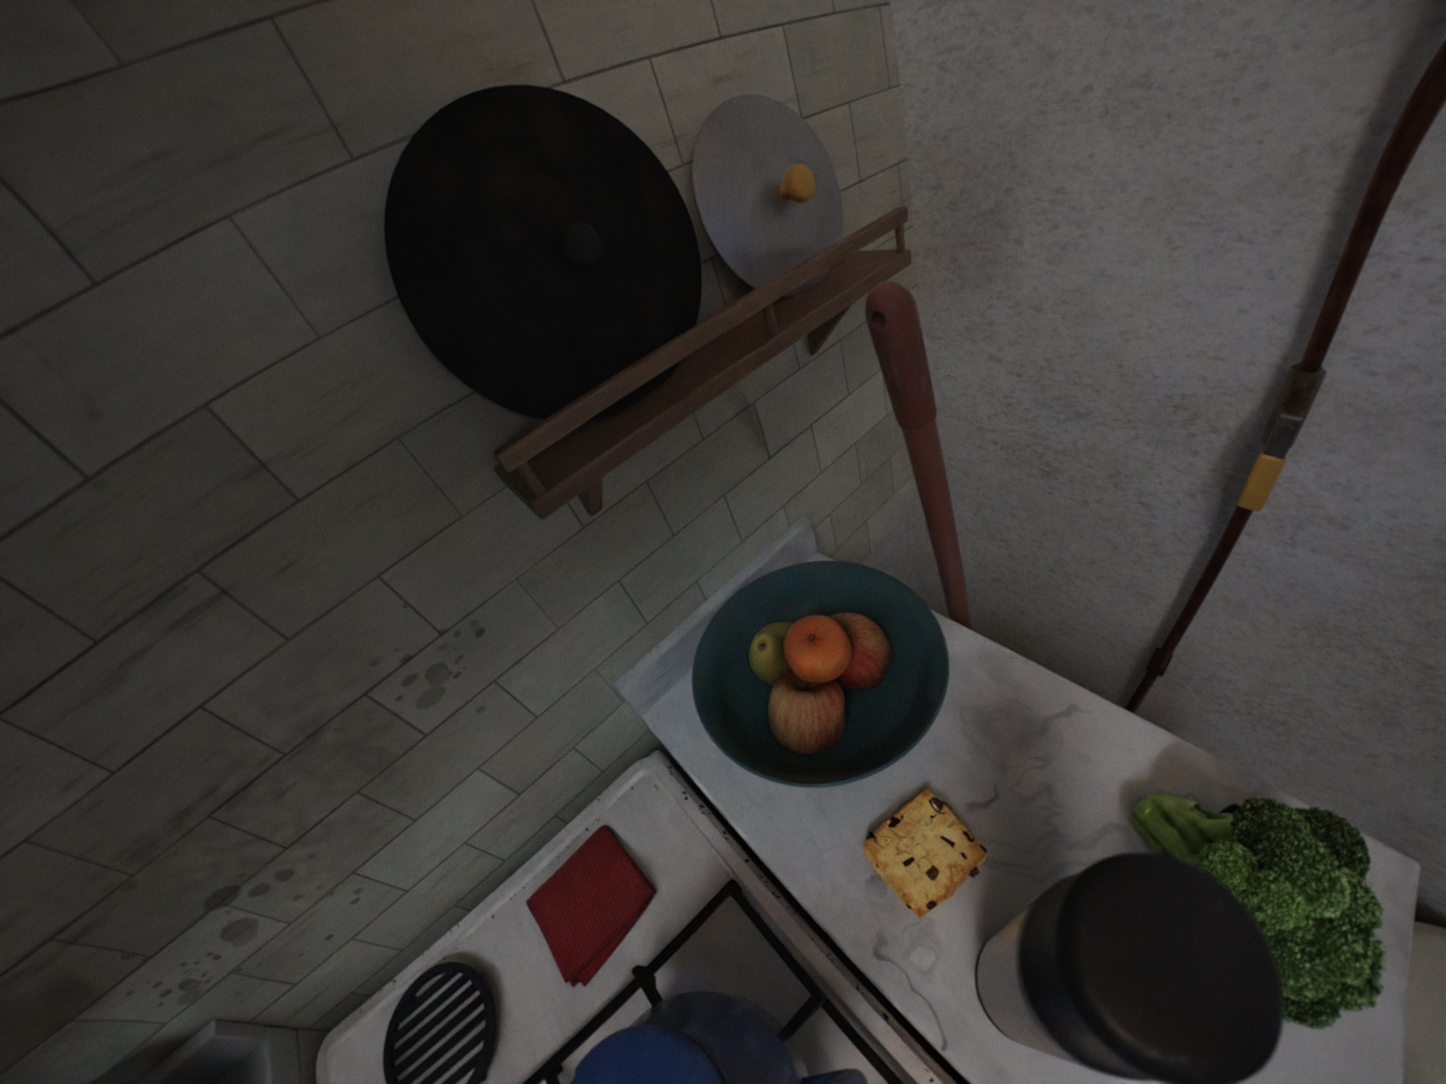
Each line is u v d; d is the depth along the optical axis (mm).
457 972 430
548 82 293
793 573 555
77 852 263
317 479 297
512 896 487
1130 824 336
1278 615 494
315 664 333
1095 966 129
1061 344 527
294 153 232
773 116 386
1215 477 476
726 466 522
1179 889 134
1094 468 585
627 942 426
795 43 388
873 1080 304
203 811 311
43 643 227
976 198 498
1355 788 508
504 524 390
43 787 242
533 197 291
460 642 402
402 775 409
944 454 767
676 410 347
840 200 445
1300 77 264
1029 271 505
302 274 255
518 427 369
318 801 367
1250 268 354
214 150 210
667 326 365
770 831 425
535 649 453
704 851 469
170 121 195
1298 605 469
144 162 195
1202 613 574
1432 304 274
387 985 442
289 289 254
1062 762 387
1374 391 327
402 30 238
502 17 263
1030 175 445
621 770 599
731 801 456
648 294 347
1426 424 308
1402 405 315
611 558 471
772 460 565
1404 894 239
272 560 295
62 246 187
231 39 197
